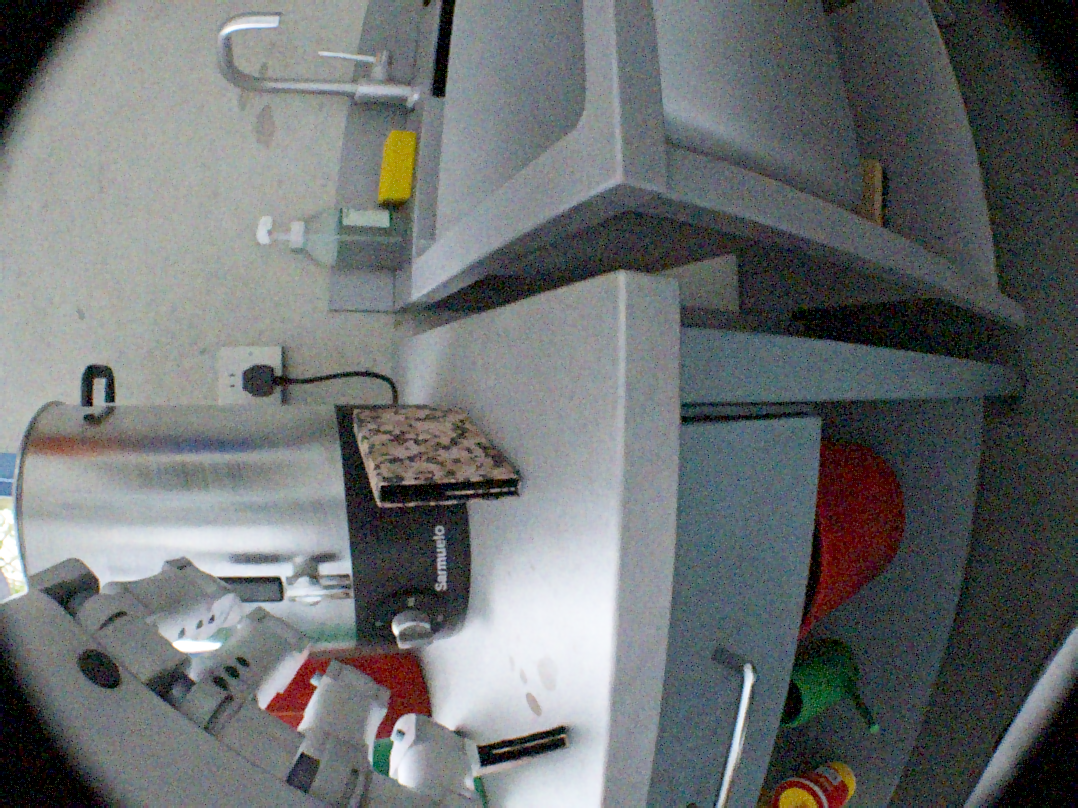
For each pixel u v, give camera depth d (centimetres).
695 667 29.2
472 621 43.0
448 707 52.3
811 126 33.0
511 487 33.3
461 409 43.7
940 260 41.6
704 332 28.5
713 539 29.2
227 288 63.3
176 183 58.7
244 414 41.3
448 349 47.6
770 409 33.0
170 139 57.5
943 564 59.0
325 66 66.8
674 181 26.7
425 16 67.9
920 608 61.4
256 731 5.2
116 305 55.9
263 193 64.7
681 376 27.8
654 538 24.9
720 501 29.3
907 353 39.0
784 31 32.4
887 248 36.4
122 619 5.4
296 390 68.1
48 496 27.7
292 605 36.5
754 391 30.2
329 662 60.6
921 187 61.5
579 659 26.8
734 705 31.1
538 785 31.7
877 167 64.8
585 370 26.5
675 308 25.1
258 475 37.0
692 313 90.0
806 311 104.7
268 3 61.3
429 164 62.6
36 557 26.0
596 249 51.2
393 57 69.8
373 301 70.8
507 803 37.4
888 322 86.3
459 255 45.1
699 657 29.3
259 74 62.5
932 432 62.7
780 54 31.9
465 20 63.4
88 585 5.6
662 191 24.9
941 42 51.8
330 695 8.5
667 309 24.9
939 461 61.4
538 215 31.2
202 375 62.2
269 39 62.3
